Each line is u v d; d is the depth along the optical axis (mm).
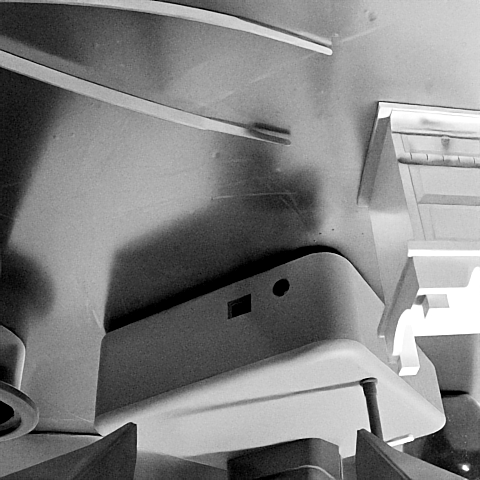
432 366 338
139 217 193
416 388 282
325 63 157
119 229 196
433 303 145
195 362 220
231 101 161
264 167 187
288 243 224
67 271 208
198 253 218
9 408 240
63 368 269
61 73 137
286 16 141
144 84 148
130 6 123
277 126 173
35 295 215
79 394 297
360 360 218
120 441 147
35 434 323
